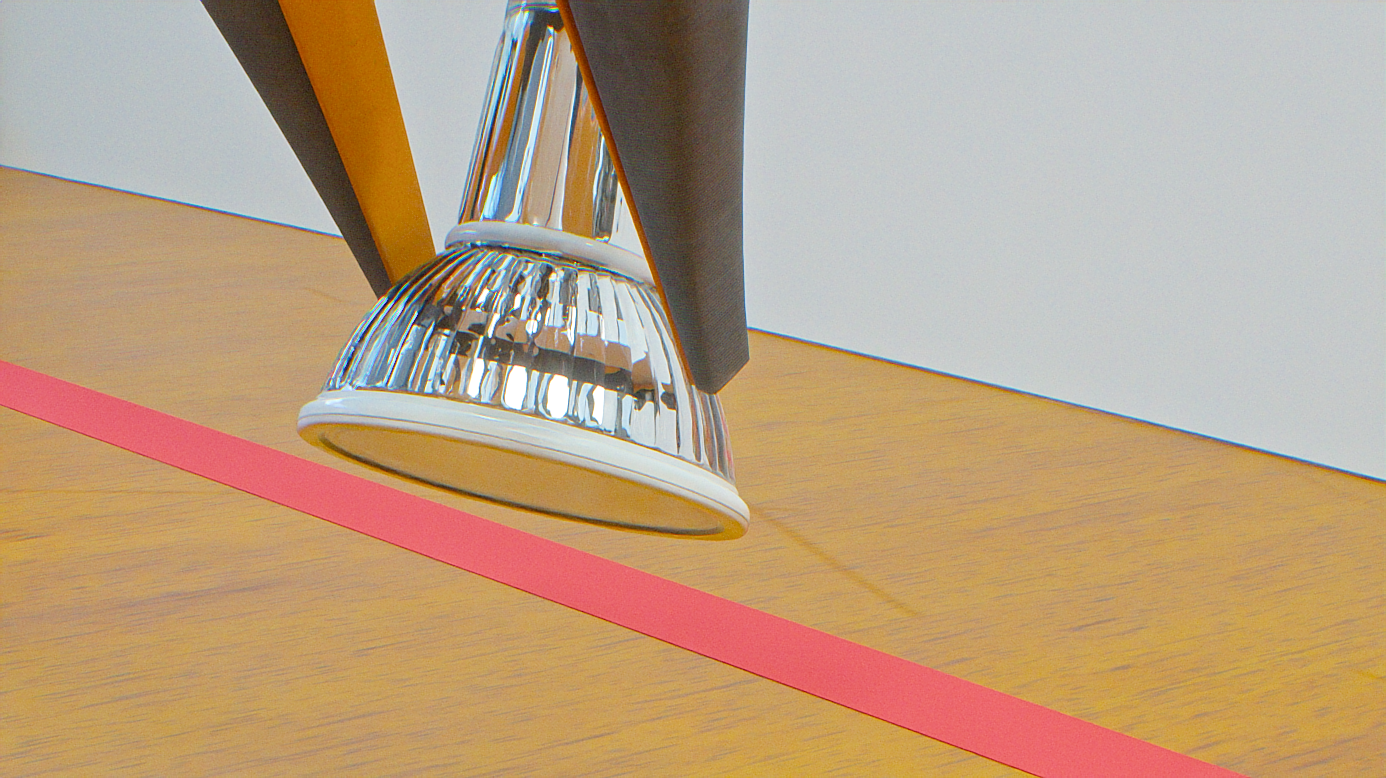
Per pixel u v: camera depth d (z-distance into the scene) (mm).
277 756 479
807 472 714
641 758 486
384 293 394
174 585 583
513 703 513
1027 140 817
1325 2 728
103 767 469
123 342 857
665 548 630
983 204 834
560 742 492
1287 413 759
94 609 563
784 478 705
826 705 520
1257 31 747
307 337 876
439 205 1042
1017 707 523
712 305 349
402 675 527
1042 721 515
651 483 352
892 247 866
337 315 918
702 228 341
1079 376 815
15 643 538
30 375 800
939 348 856
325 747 484
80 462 693
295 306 933
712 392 356
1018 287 828
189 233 1096
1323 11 729
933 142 846
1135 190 788
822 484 701
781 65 892
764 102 900
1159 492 711
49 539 617
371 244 389
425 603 577
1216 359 775
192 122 1167
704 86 328
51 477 676
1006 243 829
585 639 556
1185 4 765
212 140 1157
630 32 324
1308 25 734
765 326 915
